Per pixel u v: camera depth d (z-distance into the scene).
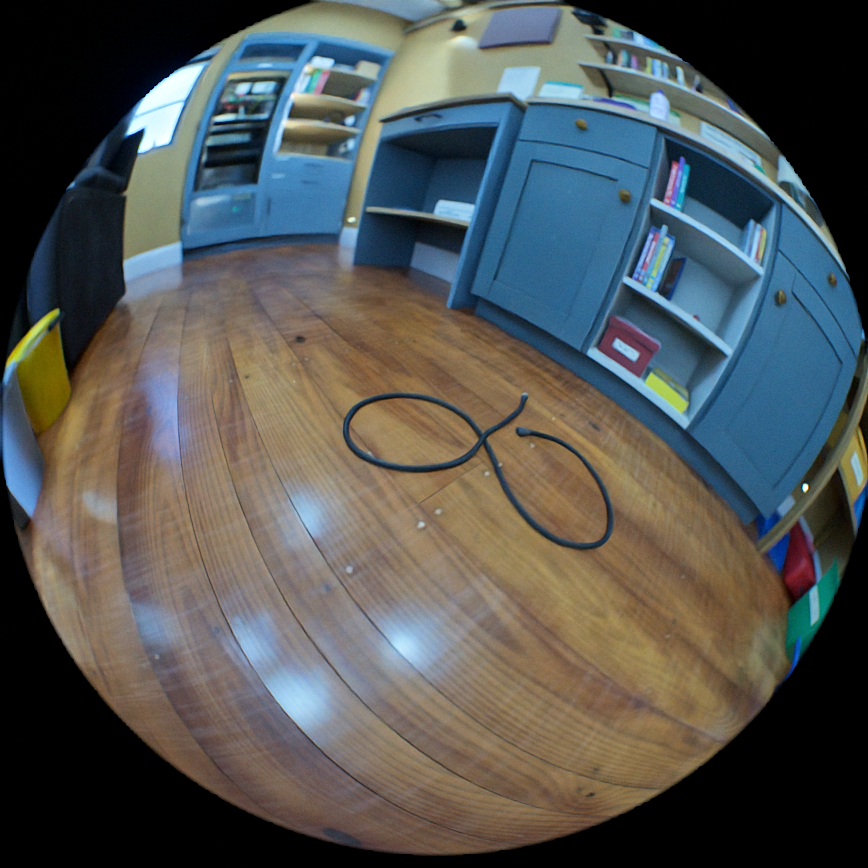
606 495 0.366
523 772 0.074
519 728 0.120
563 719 0.123
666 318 0.692
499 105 0.433
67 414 0.153
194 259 1.148
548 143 0.446
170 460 0.231
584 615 0.221
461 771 0.080
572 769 0.065
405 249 1.387
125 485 0.174
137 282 0.744
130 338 0.378
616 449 0.487
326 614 0.183
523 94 0.568
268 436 0.314
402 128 0.700
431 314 0.809
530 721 0.125
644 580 0.259
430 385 0.493
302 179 1.329
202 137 0.518
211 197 0.953
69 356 0.178
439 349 0.620
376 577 0.224
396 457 0.345
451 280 1.333
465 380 0.537
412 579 0.231
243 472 0.263
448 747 0.103
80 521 0.094
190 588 0.146
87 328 0.260
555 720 0.123
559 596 0.238
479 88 0.661
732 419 0.384
